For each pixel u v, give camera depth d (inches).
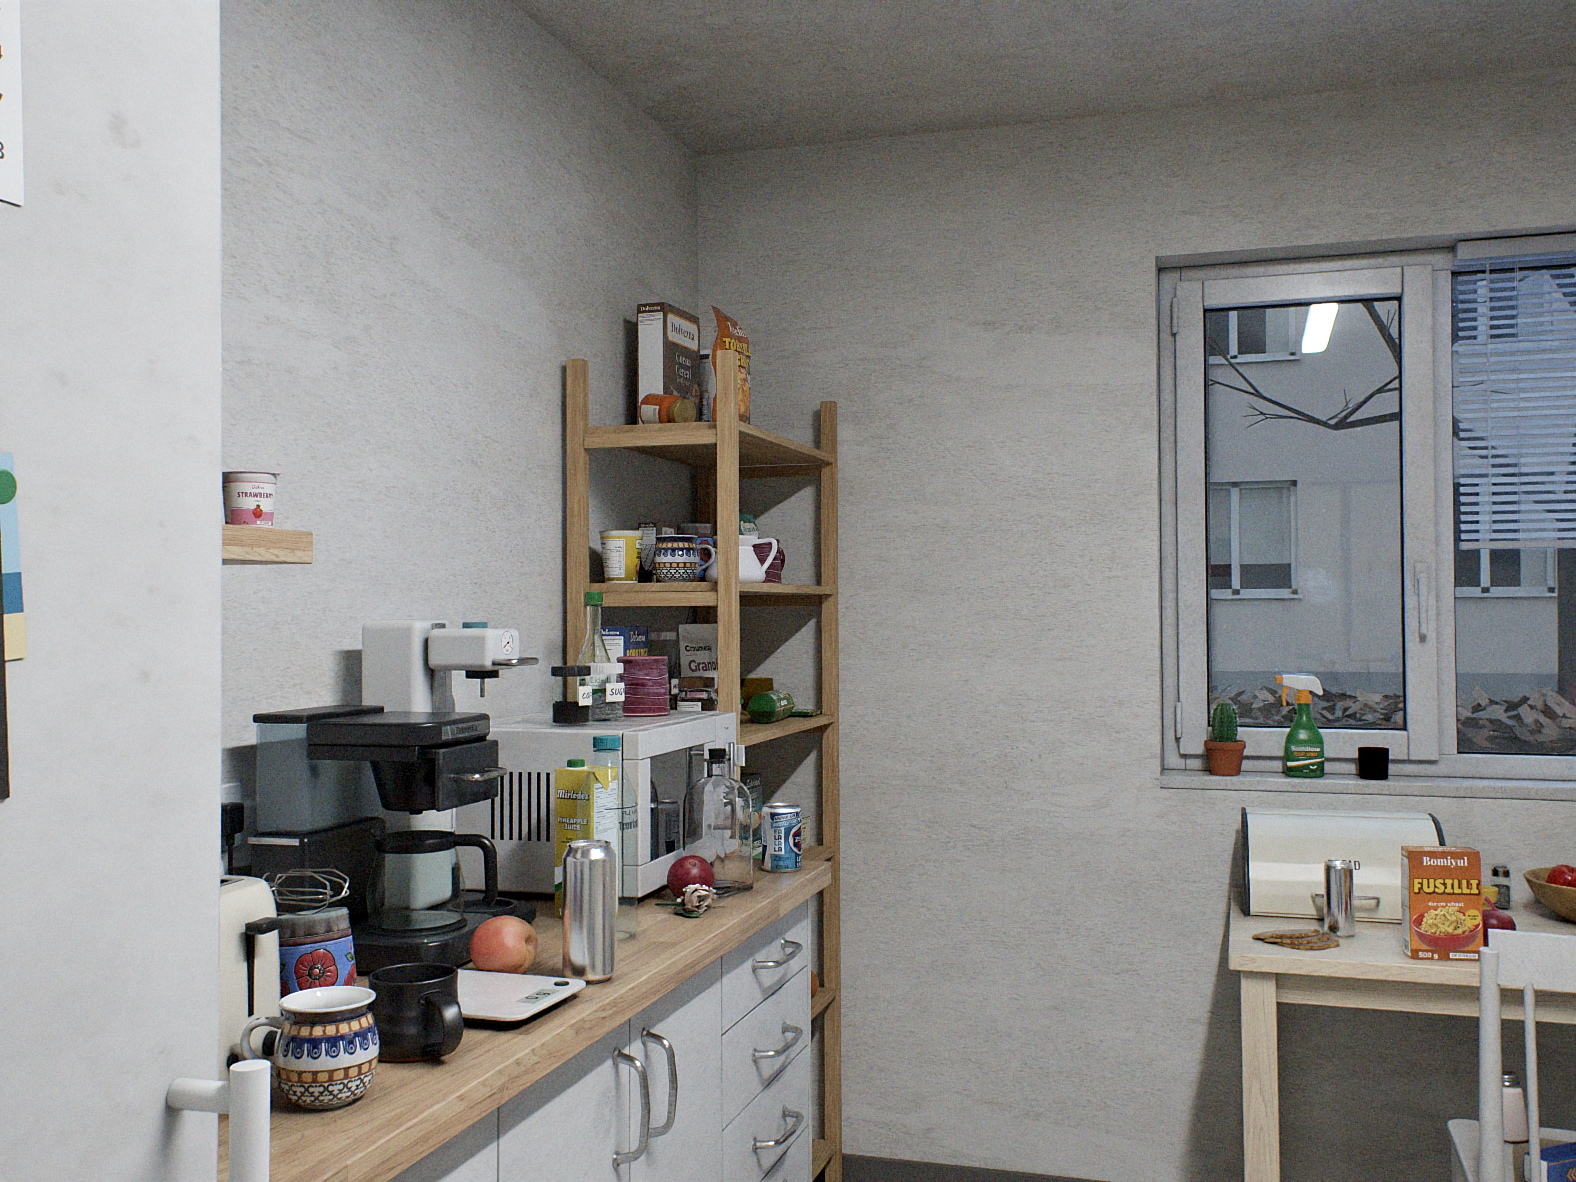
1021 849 135.56
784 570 142.44
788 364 142.69
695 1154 84.21
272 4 82.24
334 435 87.09
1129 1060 132.55
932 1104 137.50
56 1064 31.49
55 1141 31.47
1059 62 121.57
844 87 126.93
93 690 32.51
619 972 74.25
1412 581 130.20
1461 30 116.06
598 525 122.39
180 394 35.24
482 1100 57.79
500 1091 59.17
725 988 89.28
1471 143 125.96
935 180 138.92
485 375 104.45
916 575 138.77
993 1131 135.86
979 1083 136.30
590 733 91.62
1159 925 132.00
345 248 88.43
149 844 34.11
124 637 33.41
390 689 84.78
